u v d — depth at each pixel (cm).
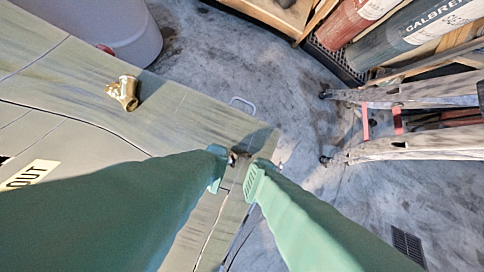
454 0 68.0
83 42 25.2
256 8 79.3
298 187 8.6
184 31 86.1
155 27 63.8
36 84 23.1
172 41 83.4
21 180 21.5
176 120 28.5
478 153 55.6
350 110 116.0
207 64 87.5
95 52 25.4
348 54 99.8
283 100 96.7
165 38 82.4
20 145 21.9
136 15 50.2
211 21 91.8
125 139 25.6
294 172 93.3
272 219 6.9
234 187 29.8
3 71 22.8
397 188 120.7
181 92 29.3
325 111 105.7
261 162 13.7
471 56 87.1
